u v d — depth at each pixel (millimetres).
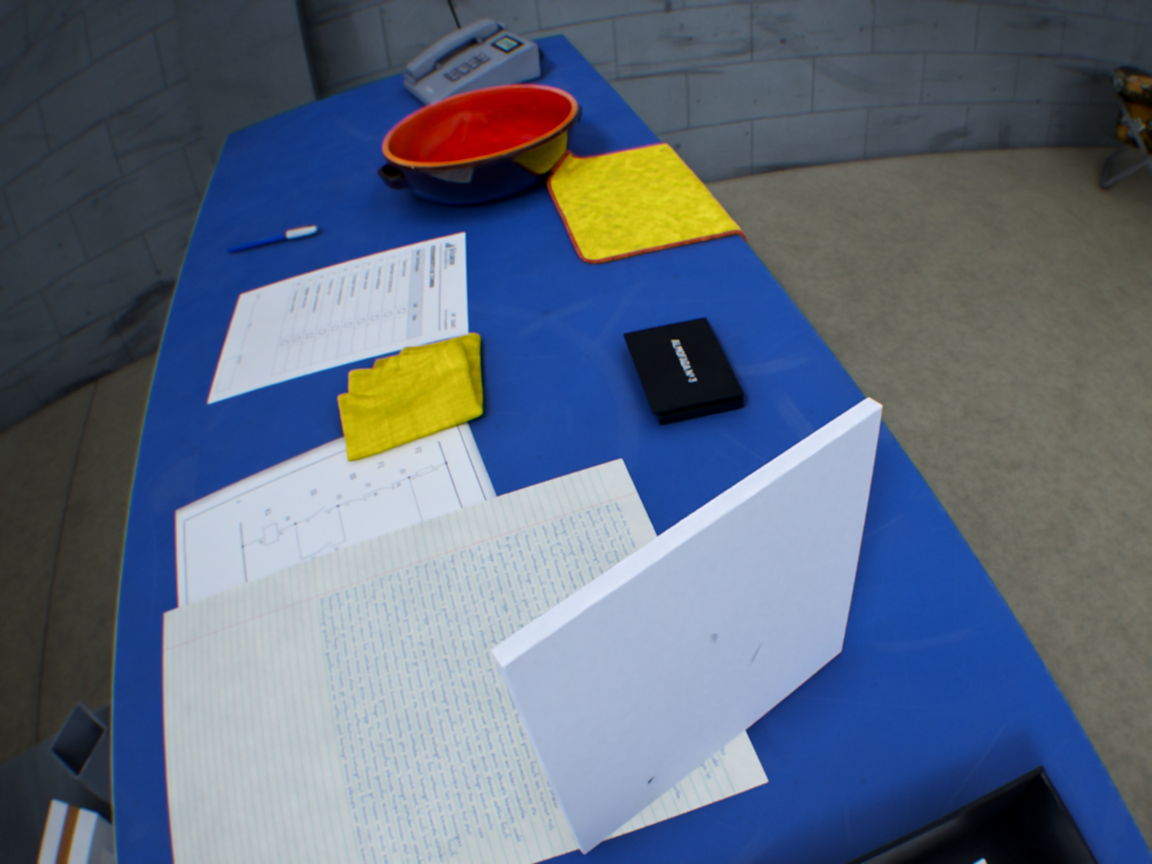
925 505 666
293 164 1142
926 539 646
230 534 672
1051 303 2051
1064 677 1399
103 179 1616
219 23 1365
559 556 645
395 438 712
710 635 437
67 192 1573
